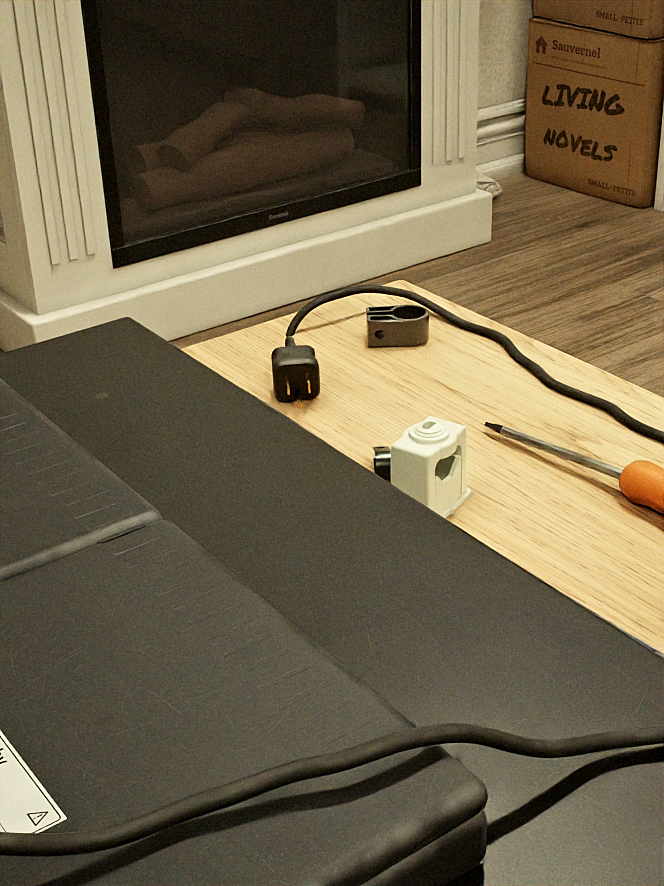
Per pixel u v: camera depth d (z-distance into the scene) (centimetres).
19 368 72.6
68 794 38.4
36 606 46.8
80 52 172.2
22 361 73.4
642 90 231.2
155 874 35.6
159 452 63.5
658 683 47.1
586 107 242.3
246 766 39.2
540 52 246.9
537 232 232.4
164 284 192.3
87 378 71.1
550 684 47.2
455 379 82.5
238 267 198.1
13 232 181.0
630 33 228.8
